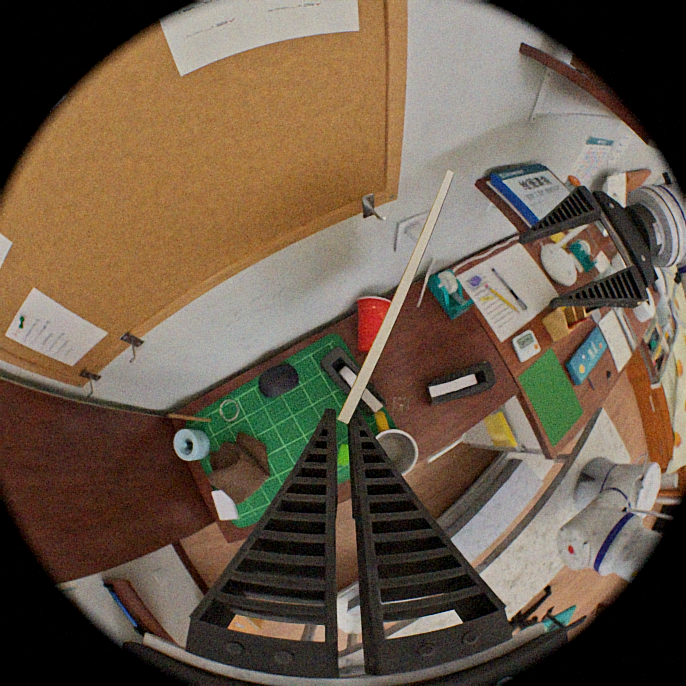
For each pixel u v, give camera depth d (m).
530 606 0.841
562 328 0.571
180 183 0.191
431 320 0.640
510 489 0.948
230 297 0.406
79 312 0.223
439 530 0.070
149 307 0.303
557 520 0.525
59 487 0.195
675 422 0.697
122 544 0.252
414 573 0.066
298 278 0.458
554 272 0.664
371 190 0.329
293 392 0.615
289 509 0.084
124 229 0.191
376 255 0.512
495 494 0.951
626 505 0.270
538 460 1.052
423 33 0.124
